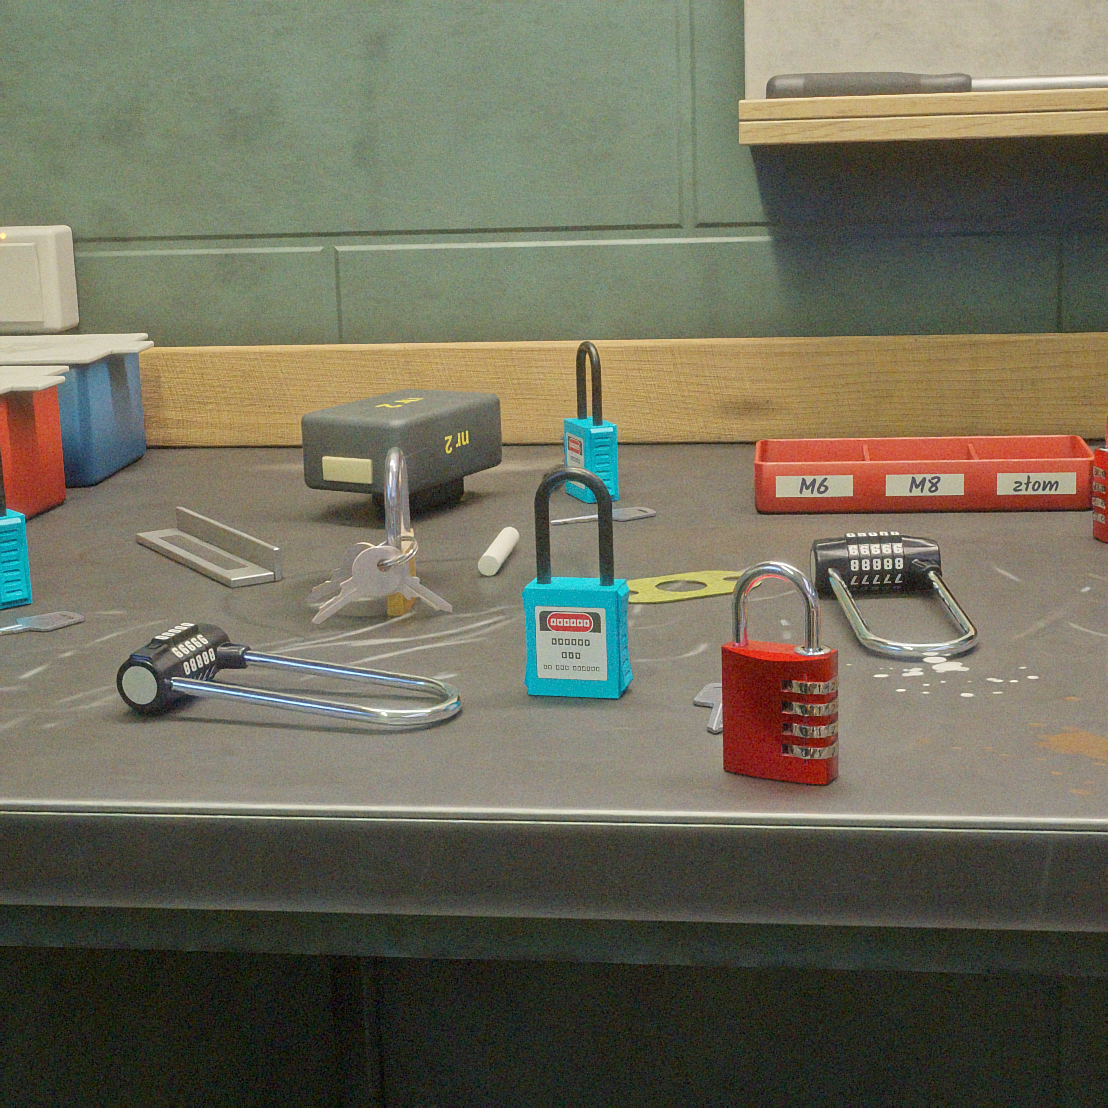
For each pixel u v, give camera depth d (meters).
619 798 0.742
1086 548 1.095
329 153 1.460
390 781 0.769
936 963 0.772
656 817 0.728
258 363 1.472
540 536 0.859
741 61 1.406
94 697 0.889
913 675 0.879
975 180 1.401
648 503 1.248
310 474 1.221
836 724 0.746
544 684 0.866
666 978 1.559
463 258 1.462
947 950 0.770
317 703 0.833
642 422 1.441
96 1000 1.068
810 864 0.723
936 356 1.403
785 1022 1.553
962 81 1.330
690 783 0.755
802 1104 1.566
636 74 1.417
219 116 1.465
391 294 1.475
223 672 0.920
